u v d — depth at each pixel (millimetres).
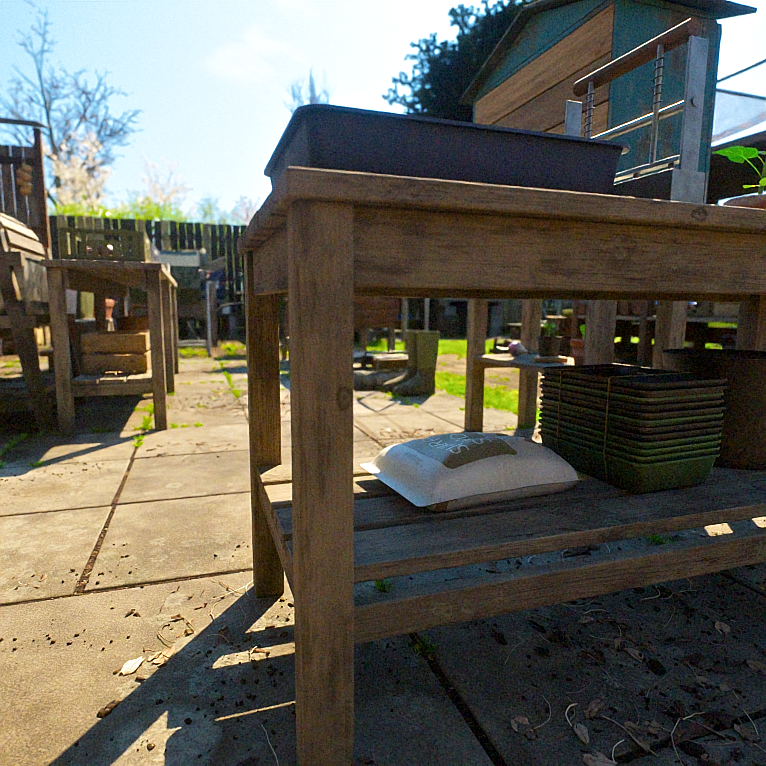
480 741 648
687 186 652
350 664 524
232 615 902
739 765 611
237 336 9087
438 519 712
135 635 845
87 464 1755
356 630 532
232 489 1525
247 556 1115
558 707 697
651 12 1429
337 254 465
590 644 829
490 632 852
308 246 456
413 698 714
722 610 924
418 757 621
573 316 4371
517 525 678
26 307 2175
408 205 476
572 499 779
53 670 763
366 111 547
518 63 1825
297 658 539
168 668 769
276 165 735
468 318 2230
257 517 935
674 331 1604
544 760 614
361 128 557
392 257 491
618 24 1403
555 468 778
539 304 2276
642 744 637
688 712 690
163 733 652
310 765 525
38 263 2334
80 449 1941
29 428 2264
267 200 546
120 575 1033
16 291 2085
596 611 920
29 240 2433
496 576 591
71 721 670
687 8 1464
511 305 11135
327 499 493
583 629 868
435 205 479
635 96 1449
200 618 892
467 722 678
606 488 817
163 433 2191
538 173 634
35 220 4704
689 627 876
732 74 4400
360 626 533
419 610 552
